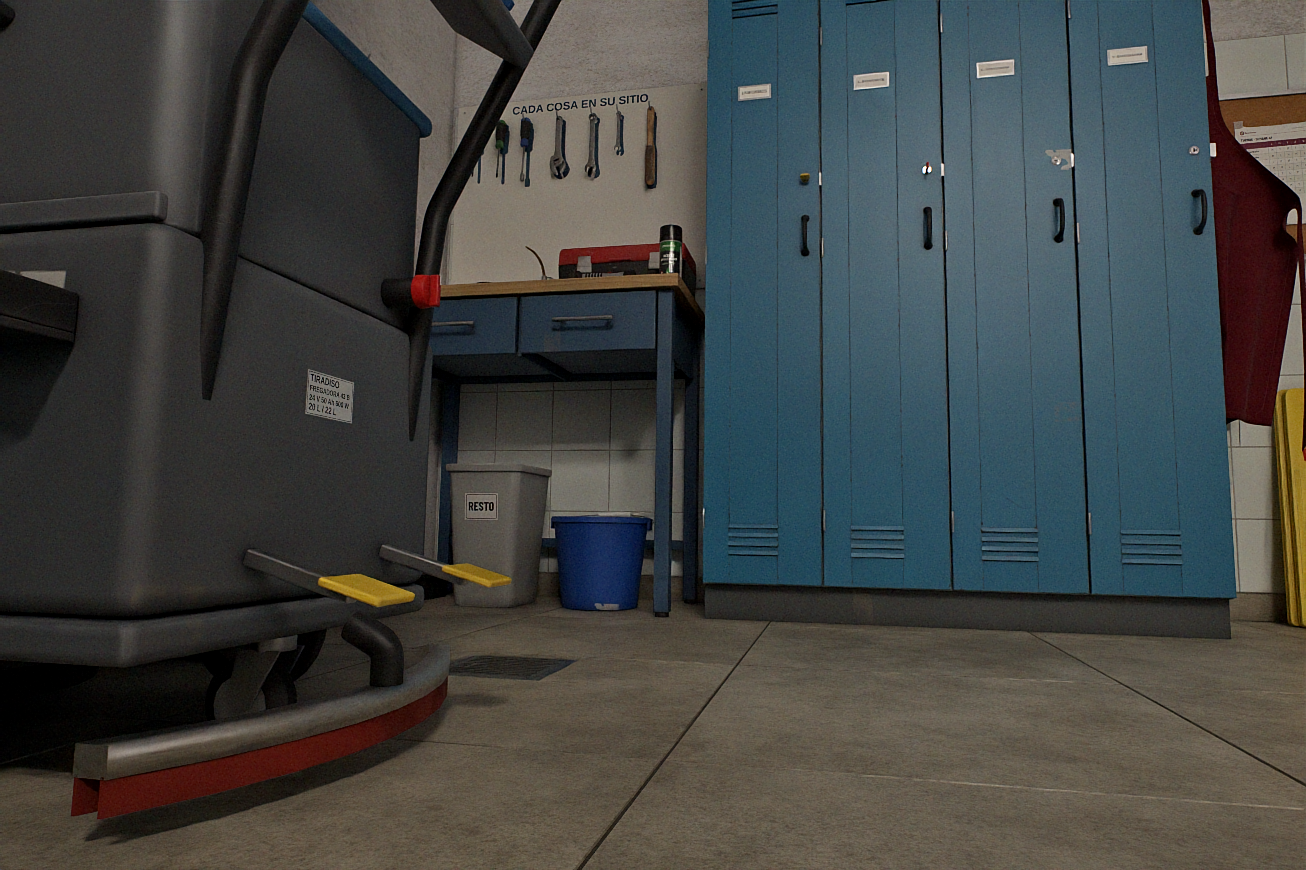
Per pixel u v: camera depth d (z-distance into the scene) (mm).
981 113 2071
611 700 1110
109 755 577
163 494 649
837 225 2118
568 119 2852
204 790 624
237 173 703
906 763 832
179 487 665
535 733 929
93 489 637
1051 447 1951
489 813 670
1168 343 1921
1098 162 1998
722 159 2204
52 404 654
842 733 950
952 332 2028
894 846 613
